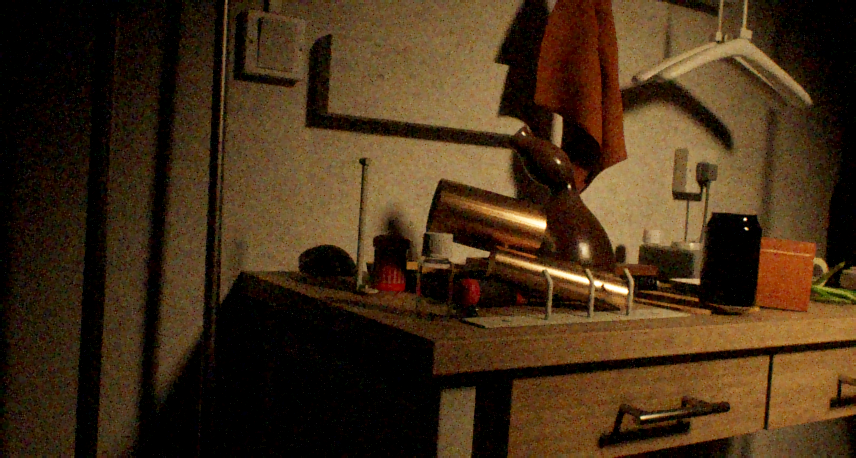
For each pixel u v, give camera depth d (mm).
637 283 1130
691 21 1516
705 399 870
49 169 929
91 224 797
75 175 944
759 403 924
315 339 973
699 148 1553
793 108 1712
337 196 1134
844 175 1836
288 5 1075
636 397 809
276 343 1025
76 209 947
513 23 1285
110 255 972
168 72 995
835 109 1799
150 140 988
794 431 1795
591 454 779
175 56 998
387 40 1161
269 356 1043
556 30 1201
